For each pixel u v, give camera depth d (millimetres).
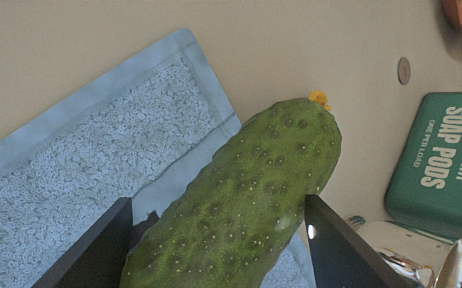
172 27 130
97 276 76
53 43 104
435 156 234
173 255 93
